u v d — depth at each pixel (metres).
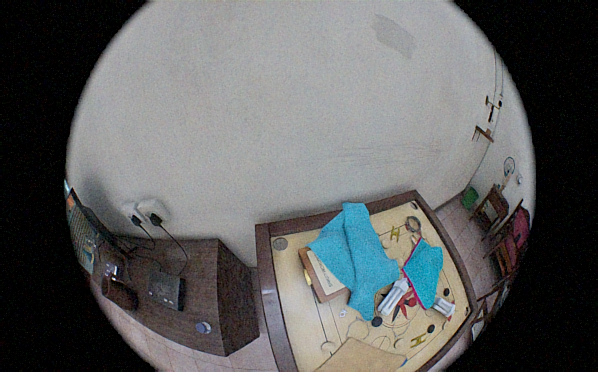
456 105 0.302
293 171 0.369
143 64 0.091
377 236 0.402
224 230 0.479
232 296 0.425
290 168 0.361
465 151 0.559
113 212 0.260
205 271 0.379
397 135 0.359
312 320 0.239
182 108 0.198
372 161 0.408
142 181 0.256
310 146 0.331
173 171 0.277
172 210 0.357
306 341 0.195
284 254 0.375
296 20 0.143
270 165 0.342
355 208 0.467
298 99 0.253
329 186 0.438
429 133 0.379
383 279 0.292
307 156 0.348
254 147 0.301
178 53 0.122
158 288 0.243
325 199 0.476
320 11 0.132
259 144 0.299
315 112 0.278
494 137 0.570
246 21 0.127
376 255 0.319
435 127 0.364
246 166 0.327
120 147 0.166
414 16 0.100
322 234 0.408
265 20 0.134
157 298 0.212
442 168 0.580
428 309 0.189
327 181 0.421
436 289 0.228
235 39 0.147
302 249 0.347
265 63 0.193
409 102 0.288
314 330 0.218
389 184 0.516
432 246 0.346
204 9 0.077
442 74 0.217
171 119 0.201
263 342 0.485
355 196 0.508
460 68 0.179
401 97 0.277
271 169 0.350
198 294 0.309
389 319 0.210
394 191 0.565
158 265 0.337
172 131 0.218
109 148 0.141
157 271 0.291
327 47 0.188
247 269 0.741
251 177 0.352
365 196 0.525
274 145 0.309
